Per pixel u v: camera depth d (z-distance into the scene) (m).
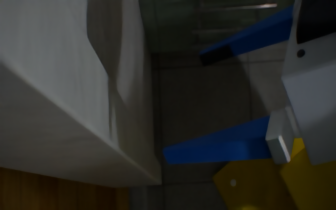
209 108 1.893
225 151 0.419
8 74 0.216
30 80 0.234
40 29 0.251
